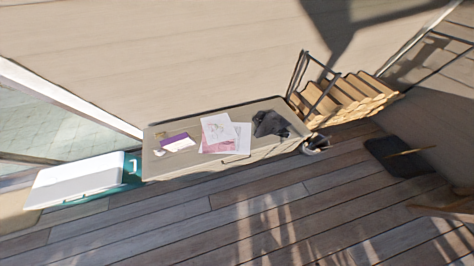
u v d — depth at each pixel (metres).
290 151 1.441
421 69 1.139
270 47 0.813
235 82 0.979
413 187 1.231
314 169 1.355
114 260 1.013
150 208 1.204
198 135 1.012
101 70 0.657
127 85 0.766
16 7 0.432
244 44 0.744
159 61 0.696
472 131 1.025
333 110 1.073
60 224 1.175
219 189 1.276
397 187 1.236
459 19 0.893
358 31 0.878
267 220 1.125
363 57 1.134
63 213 1.203
